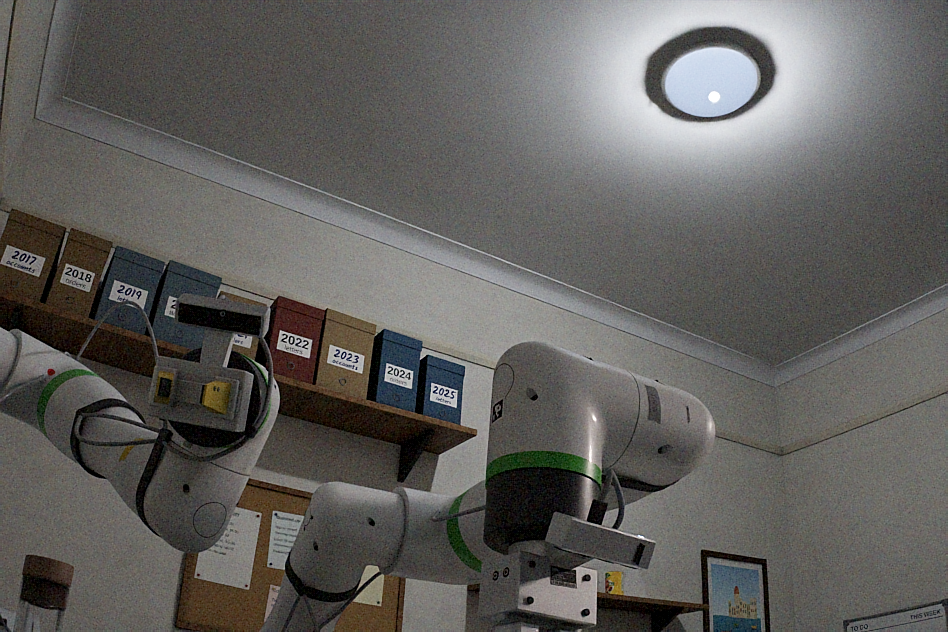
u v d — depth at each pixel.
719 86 2.478
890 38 2.324
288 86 2.687
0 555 2.089
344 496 1.007
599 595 2.986
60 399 1.006
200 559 2.433
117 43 2.491
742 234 3.345
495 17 2.395
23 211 2.536
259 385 0.760
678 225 3.315
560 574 0.632
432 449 3.059
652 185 3.091
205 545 0.832
